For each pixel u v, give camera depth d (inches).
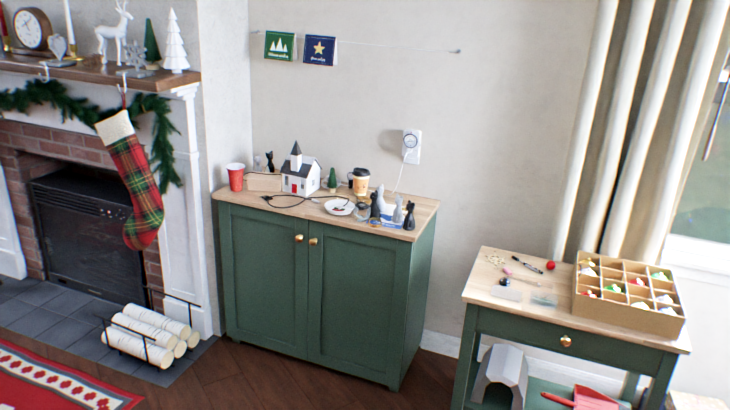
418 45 83.38
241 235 91.00
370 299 86.03
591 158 78.10
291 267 89.56
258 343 98.64
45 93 91.59
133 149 78.17
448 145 87.53
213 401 88.29
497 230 89.82
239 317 98.40
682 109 67.65
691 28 67.36
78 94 92.05
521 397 77.18
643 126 70.05
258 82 96.10
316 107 93.72
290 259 89.01
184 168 89.37
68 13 85.07
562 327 67.44
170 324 94.95
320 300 89.48
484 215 89.69
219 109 89.56
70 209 106.02
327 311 90.21
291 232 86.89
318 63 87.46
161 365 90.61
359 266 84.46
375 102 89.41
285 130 97.69
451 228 92.77
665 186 71.59
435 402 90.76
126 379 91.77
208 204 92.67
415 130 87.94
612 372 91.60
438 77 84.07
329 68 90.17
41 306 109.49
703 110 70.02
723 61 67.00
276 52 89.66
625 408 80.51
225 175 94.99
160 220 81.62
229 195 88.50
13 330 101.94
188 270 98.39
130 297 109.22
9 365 92.83
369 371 91.30
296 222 85.40
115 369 93.90
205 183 91.20
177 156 88.42
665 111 71.79
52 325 104.05
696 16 66.65
